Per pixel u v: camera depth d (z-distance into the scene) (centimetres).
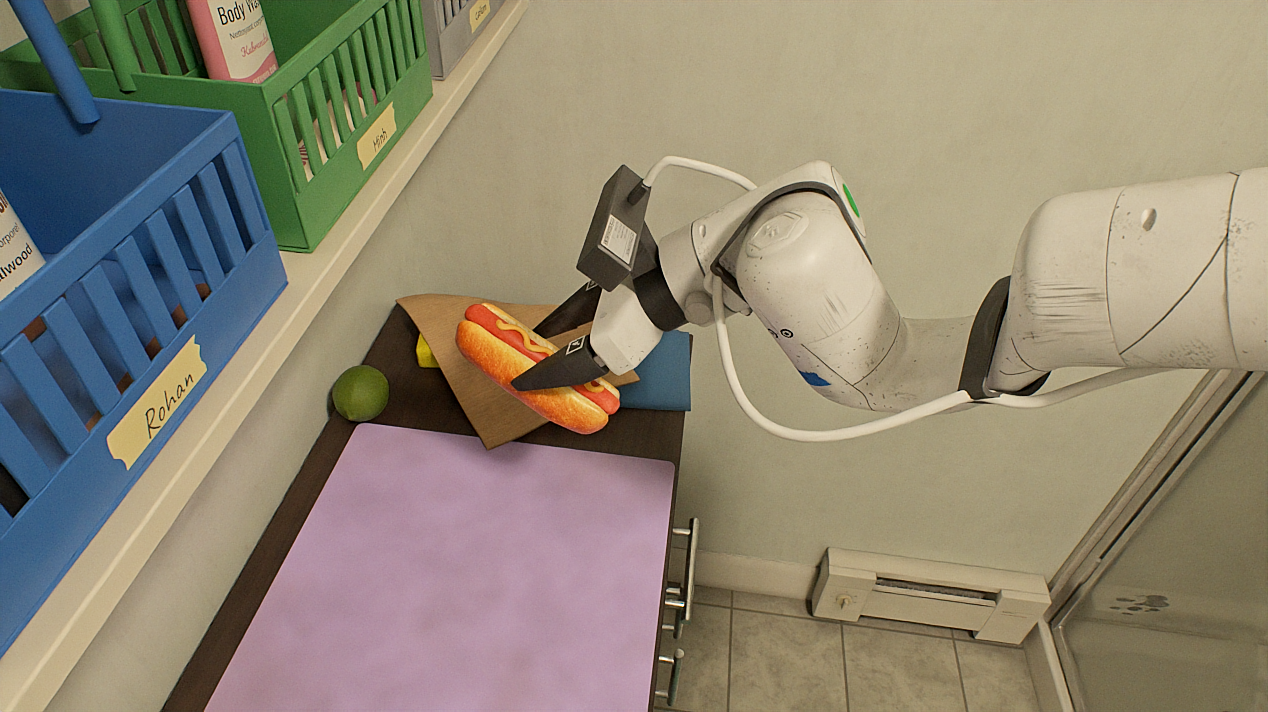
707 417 132.8
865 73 90.5
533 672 69.4
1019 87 89.2
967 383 41.1
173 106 38.7
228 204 42.3
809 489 142.0
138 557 33.2
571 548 79.2
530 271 116.6
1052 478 131.7
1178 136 90.6
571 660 70.4
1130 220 32.6
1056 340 35.3
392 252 108.1
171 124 39.4
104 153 41.1
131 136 40.2
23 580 29.2
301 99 44.8
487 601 74.4
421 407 93.2
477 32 75.6
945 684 152.0
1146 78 86.8
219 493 73.3
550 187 106.4
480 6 75.4
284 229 47.2
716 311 50.0
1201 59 84.7
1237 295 29.6
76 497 31.3
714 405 130.6
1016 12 84.0
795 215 45.2
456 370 94.6
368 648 70.5
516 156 103.8
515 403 92.6
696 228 54.5
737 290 50.8
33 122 40.4
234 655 69.5
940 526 144.1
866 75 90.6
